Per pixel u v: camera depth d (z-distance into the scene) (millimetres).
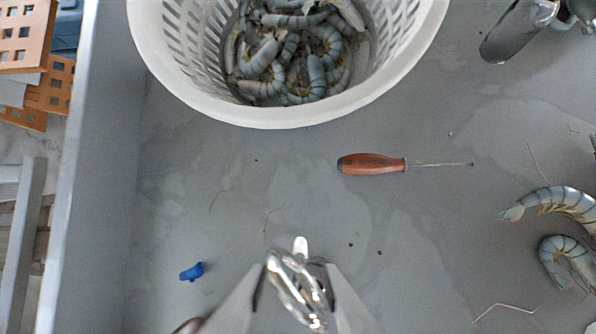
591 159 289
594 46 309
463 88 317
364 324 70
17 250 561
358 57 334
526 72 312
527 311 271
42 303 237
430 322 278
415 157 309
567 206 272
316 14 290
